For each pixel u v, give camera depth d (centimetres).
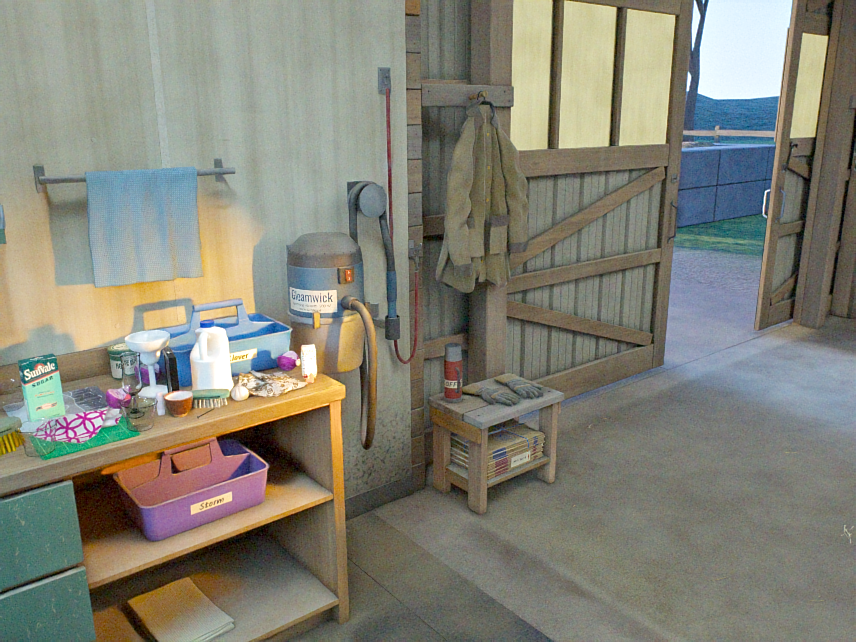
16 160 212.9
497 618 255.2
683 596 267.7
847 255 624.3
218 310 261.9
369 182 281.0
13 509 175.1
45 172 218.2
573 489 345.3
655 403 448.2
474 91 318.9
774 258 579.6
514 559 290.3
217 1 239.5
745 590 270.8
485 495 323.0
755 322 588.6
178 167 234.3
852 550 295.2
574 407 442.9
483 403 328.9
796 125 565.8
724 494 339.7
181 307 252.9
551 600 264.8
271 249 270.2
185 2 233.3
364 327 272.6
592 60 405.8
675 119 459.1
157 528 210.8
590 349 459.0
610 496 338.7
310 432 244.1
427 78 326.3
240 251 262.6
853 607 261.0
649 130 451.1
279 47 256.1
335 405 231.5
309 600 248.3
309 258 253.2
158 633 229.5
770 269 579.2
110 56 222.9
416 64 294.9
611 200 435.9
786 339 574.4
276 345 241.8
